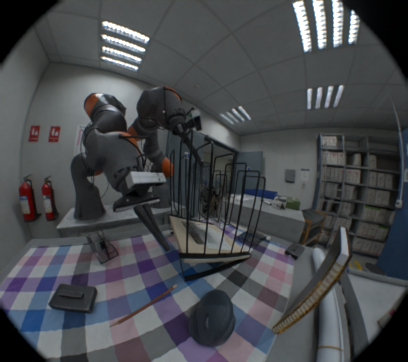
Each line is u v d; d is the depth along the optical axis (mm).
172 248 345
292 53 402
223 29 381
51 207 529
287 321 59
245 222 585
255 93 1227
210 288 194
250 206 596
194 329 89
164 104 262
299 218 381
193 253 218
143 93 249
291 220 388
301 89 800
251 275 228
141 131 485
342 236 72
